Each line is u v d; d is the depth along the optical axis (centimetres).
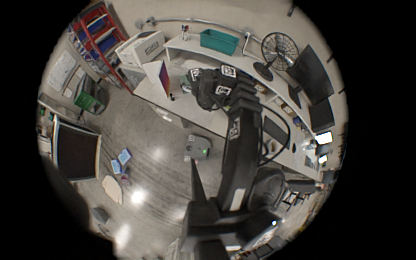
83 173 55.8
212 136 125.0
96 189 78.2
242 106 13.9
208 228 6.2
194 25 50.6
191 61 67.6
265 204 7.4
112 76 110.6
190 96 58.7
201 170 110.7
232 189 10.2
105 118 128.8
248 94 14.5
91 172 76.8
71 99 77.9
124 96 143.2
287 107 52.1
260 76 44.2
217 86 18.3
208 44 46.3
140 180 101.8
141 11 35.0
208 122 53.8
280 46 19.3
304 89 29.0
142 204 87.6
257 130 13.0
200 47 50.2
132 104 137.9
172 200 94.9
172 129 126.8
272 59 31.3
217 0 20.8
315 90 18.8
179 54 74.0
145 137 122.0
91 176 73.2
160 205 90.5
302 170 37.8
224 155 16.2
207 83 18.3
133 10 30.7
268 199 8.6
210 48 48.9
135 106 136.7
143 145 118.4
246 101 13.8
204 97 23.4
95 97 101.1
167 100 57.5
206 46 48.5
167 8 34.9
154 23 53.0
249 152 11.9
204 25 47.9
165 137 123.1
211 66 66.2
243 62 47.2
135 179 101.4
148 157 113.6
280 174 10.3
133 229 57.9
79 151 59.6
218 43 42.4
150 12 38.4
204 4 27.4
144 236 53.8
